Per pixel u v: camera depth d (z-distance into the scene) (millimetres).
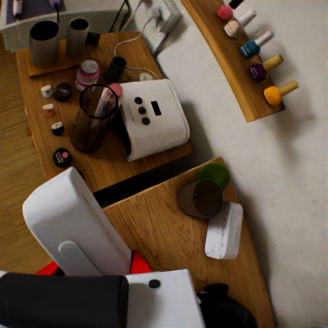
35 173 1077
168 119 519
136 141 473
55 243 123
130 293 95
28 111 447
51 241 122
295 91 344
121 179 531
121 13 651
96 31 700
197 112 609
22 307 65
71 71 513
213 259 495
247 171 530
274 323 572
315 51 272
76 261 129
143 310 83
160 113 512
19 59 445
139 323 76
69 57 501
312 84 308
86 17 595
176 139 537
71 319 66
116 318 67
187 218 482
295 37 291
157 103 513
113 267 141
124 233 412
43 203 121
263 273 593
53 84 485
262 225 543
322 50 259
